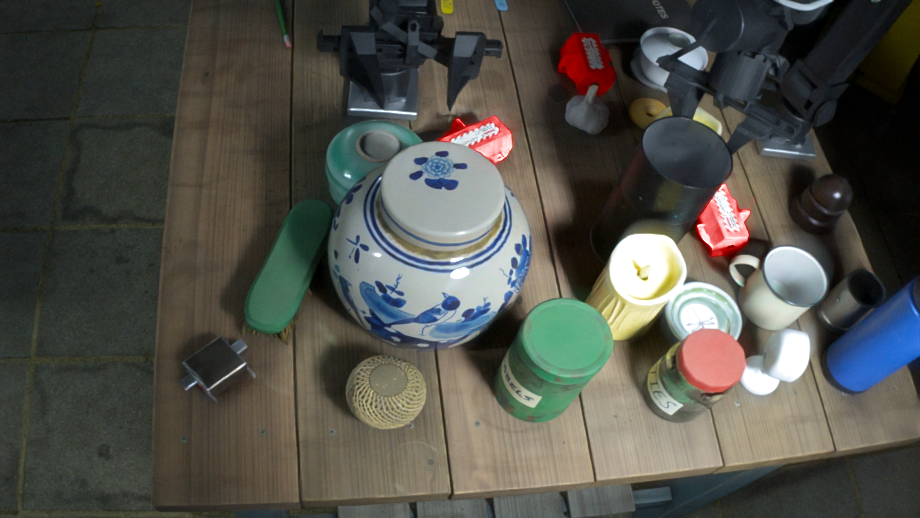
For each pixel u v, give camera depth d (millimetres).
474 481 819
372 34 721
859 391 917
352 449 820
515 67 1139
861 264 1040
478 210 731
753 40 733
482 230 729
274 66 1083
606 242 953
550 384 762
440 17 747
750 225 1047
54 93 1998
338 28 1137
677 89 850
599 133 1094
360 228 764
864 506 1683
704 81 849
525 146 1064
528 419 856
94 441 1545
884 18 886
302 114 1043
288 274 862
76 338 1656
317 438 821
